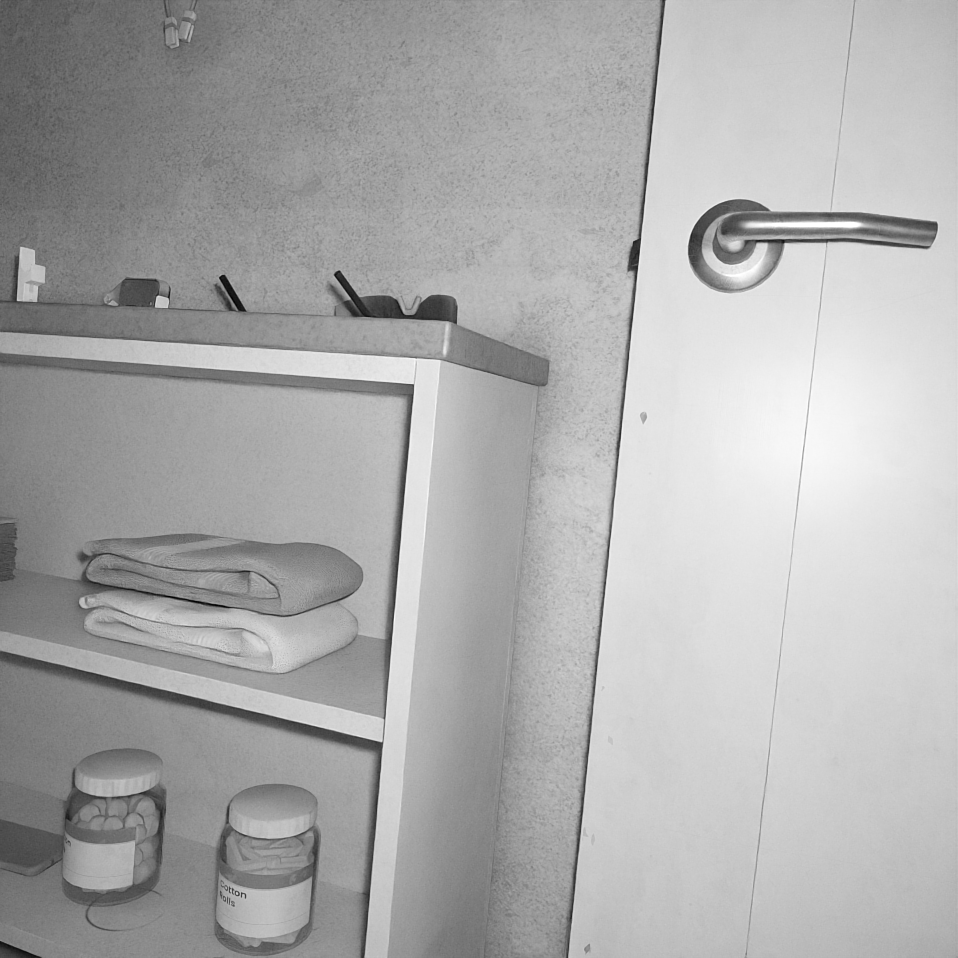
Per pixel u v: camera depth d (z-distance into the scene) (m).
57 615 0.816
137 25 0.948
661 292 0.617
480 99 0.808
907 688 0.566
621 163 0.762
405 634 0.587
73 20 0.980
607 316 0.770
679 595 0.617
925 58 0.554
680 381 0.613
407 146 0.835
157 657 0.713
